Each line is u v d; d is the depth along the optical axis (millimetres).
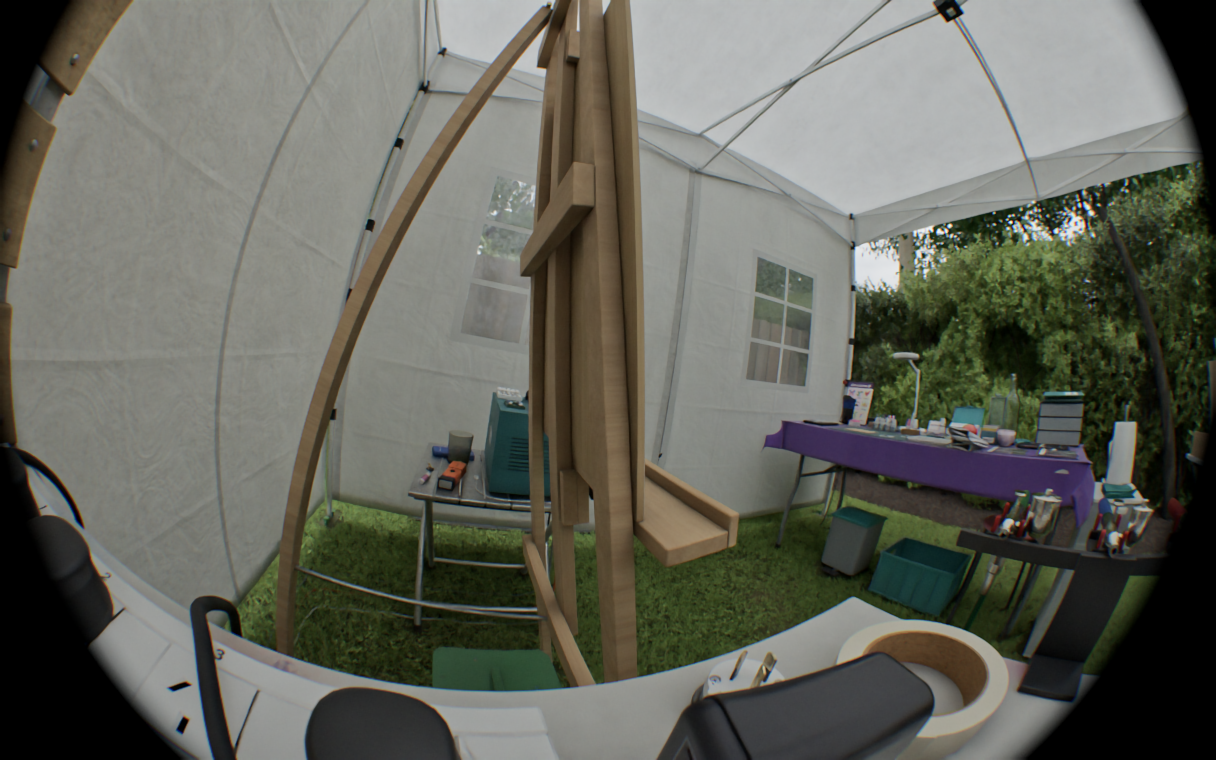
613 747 75
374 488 1252
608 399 295
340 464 1211
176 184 292
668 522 275
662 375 1754
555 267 485
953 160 1487
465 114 461
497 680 414
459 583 1013
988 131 1157
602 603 283
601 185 333
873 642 105
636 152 307
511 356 1517
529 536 689
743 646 834
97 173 115
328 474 1158
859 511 1371
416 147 1435
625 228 318
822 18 1256
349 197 1076
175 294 341
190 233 358
